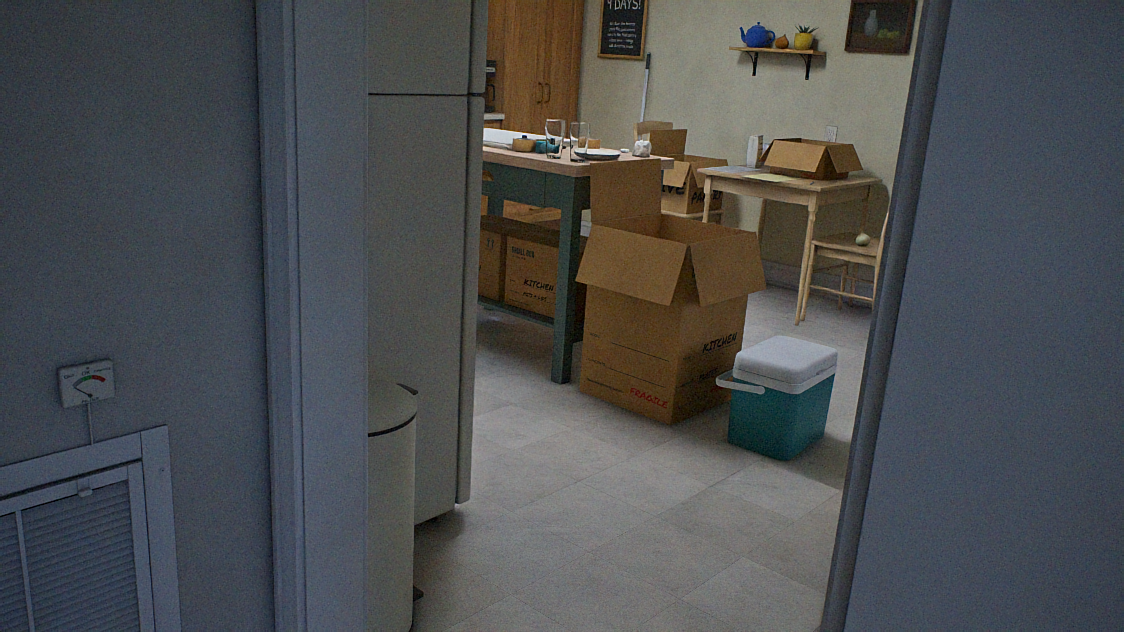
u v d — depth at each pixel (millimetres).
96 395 1294
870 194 5132
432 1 2152
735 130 5751
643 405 3493
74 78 1189
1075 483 365
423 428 2458
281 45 1328
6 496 1247
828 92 5297
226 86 1344
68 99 1190
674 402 3401
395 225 2226
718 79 5772
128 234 1288
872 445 426
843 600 451
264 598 1614
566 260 3629
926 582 414
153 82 1265
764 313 5059
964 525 398
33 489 1270
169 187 1316
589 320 3607
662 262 3283
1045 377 365
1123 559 357
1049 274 358
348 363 1530
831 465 3162
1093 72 336
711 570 2460
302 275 1423
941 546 407
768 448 3192
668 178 5359
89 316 1275
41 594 1312
